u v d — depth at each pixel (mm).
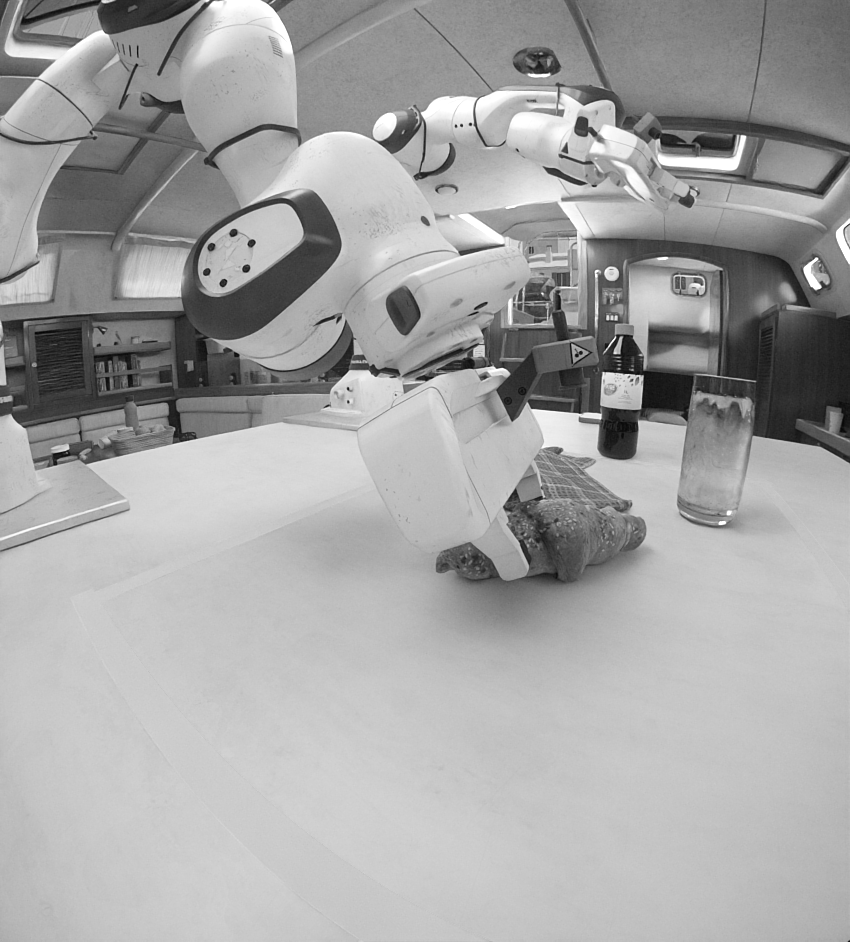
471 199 1951
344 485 441
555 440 688
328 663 173
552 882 72
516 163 1472
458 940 57
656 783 100
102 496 351
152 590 218
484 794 107
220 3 175
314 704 147
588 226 2211
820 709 104
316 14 560
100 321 2175
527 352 2930
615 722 131
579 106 437
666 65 620
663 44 538
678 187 355
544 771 114
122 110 702
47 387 1770
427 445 166
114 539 283
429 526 172
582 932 54
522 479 305
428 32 663
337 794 106
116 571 234
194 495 400
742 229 1586
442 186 1757
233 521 335
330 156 202
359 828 93
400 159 703
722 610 193
